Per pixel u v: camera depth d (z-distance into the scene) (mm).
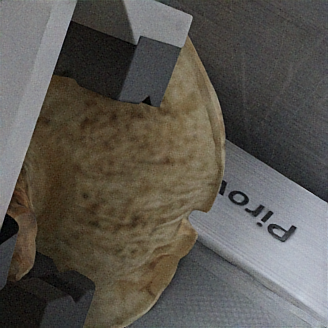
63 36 86
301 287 248
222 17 299
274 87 299
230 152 290
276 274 249
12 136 84
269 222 267
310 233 269
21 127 85
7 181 87
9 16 76
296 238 265
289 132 303
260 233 262
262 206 271
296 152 305
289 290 246
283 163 309
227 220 261
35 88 85
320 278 254
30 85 83
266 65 298
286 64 294
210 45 306
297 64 291
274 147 308
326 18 280
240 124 312
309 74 291
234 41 300
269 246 258
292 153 306
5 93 80
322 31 282
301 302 244
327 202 306
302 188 287
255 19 293
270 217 269
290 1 284
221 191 271
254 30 295
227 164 284
